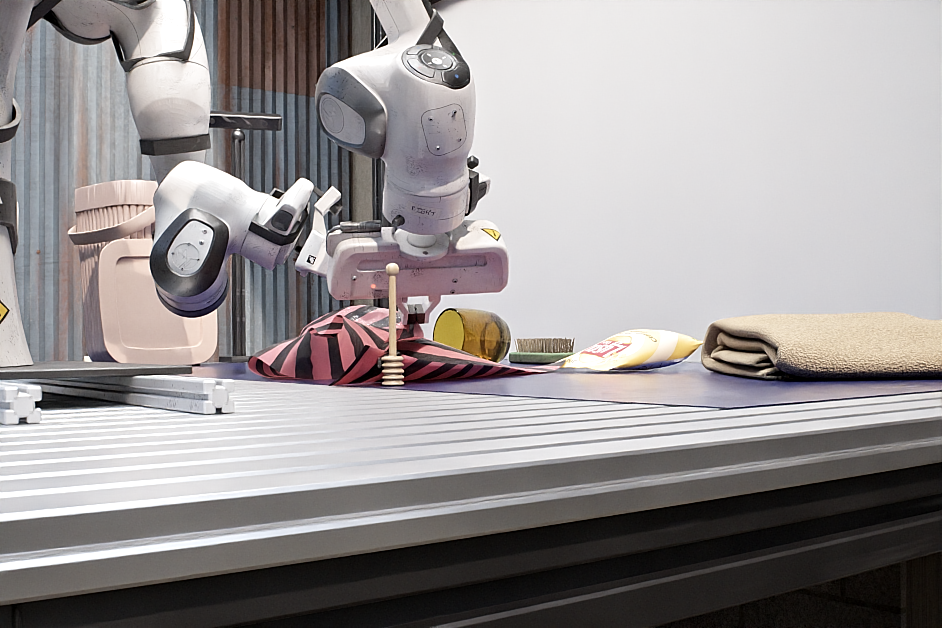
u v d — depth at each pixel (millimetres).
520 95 1978
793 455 467
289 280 2725
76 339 2392
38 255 2341
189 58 1385
